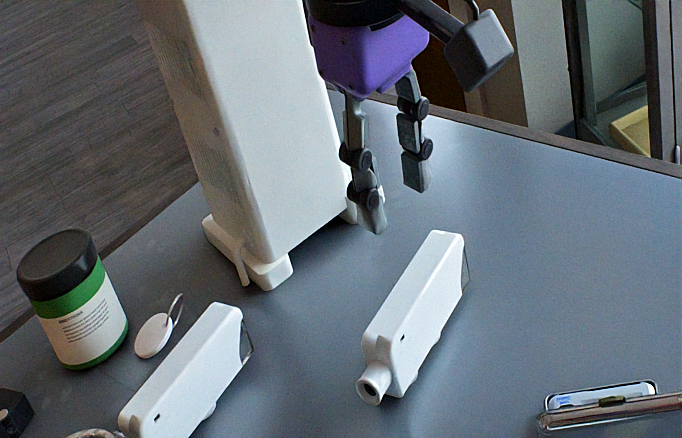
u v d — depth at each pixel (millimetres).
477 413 583
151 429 599
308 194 748
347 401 624
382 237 760
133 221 2775
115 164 3114
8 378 757
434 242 651
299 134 724
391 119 911
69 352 722
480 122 858
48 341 782
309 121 726
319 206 759
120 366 726
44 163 3286
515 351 615
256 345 698
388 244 750
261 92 690
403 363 599
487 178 783
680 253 643
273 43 684
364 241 763
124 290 810
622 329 603
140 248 857
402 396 613
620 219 691
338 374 647
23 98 3854
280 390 652
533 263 680
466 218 747
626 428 412
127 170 3053
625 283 636
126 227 2759
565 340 610
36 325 806
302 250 779
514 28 2096
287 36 690
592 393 552
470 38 421
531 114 2216
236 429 634
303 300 725
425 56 2622
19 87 3971
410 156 568
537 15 2115
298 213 747
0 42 4551
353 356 657
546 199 736
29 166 3302
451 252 642
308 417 623
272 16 677
